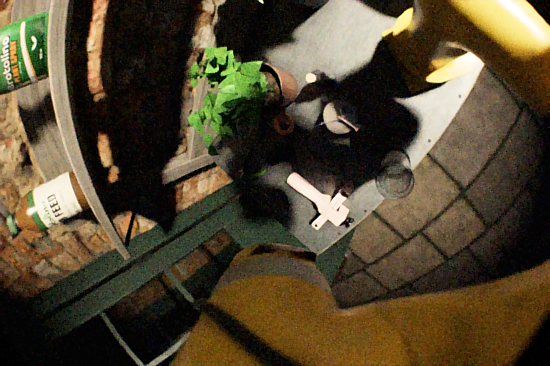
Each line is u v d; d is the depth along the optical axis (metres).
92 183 0.183
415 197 1.030
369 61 0.305
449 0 0.050
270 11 0.375
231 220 1.022
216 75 0.298
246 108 0.270
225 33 0.369
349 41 0.311
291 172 0.513
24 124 0.127
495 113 0.530
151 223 0.760
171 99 0.477
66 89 0.100
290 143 0.483
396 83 0.290
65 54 0.080
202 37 0.405
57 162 0.225
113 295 0.486
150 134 0.485
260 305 0.058
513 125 0.447
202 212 0.939
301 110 0.433
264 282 0.074
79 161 0.151
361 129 0.365
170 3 0.279
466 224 0.805
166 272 0.682
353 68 0.329
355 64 0.324
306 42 0.363
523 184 0.434
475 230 0.757
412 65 0.210
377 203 0.394
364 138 0.368
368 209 0.412
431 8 0.069
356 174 0.405
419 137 0.295
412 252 1.129
